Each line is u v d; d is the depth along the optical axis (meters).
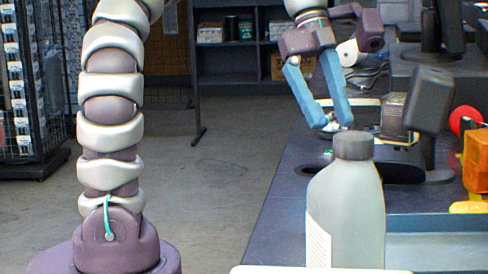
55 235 3.992
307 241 0.860
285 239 1.136
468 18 2.126
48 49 4.747
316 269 0.683
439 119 1.257
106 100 1.370
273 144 5.177
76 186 4.682
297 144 1.567
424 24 1.698
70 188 4.656
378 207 0.772
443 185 1.294
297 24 1.514
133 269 1.451
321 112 1.484
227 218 4.028
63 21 5.457
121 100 1.375
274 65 6.417
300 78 1.488
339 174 0.768
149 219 4.097
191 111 6.166
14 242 3.948
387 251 1.062
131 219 1.416
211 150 5.151
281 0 6.146
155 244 1.481
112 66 1.372
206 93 6.649
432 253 1.044
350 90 1.975
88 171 1.408
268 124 5.648
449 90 1.236
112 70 1.373
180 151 5.182
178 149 5.227
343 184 0.765
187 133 5.578
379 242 0.784
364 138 0.756
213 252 3.652
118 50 1.384
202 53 6.894
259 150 5.075
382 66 2.090
